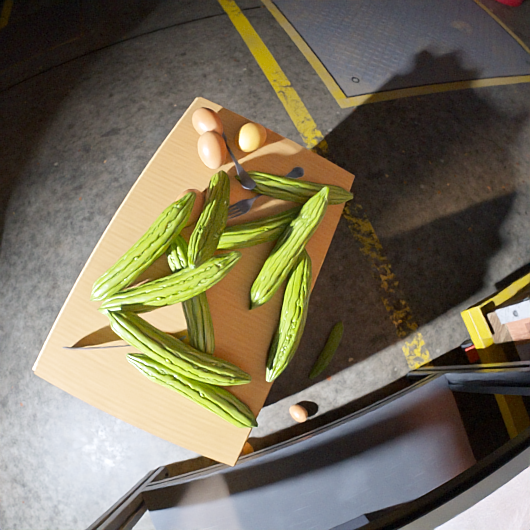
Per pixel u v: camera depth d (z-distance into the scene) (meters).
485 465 0.254
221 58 1.315
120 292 0.383
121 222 0.431
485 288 0.983
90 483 0.814
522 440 0.257
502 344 0.764
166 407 0.397
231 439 0.407
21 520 0.763
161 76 1.286
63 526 0.766
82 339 0.388
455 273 1.000
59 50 1.400
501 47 1.414
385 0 1.509
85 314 0.395
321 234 0.494
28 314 0.973
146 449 0.851
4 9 1.635
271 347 0.430
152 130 1.187
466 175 1.120
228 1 1.481
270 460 0.637
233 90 1.246
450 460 0.620
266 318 0.450
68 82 1.307
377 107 1.218
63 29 1.466
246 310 0.446
